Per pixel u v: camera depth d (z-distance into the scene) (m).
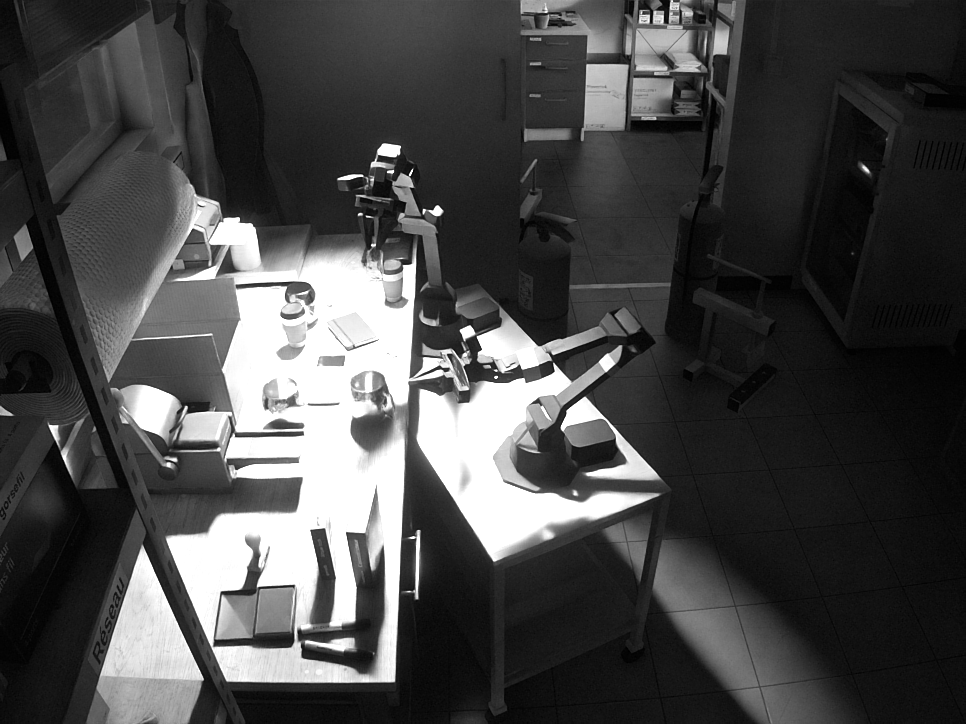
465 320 2.377
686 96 5.694
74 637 0.744
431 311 2.312
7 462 0.721
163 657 1.298
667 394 3.297
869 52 3.257
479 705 2.173
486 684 2.229
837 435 3.068
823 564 2.546
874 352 3.522
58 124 6.415
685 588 2.495
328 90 3.223
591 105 5.672
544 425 1.843
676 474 2.917
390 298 2.207
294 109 3.261
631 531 2.699
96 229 1.075
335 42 3.106
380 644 1.335
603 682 2.226
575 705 2.167
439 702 2.181
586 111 5.697
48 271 0.748
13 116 0.626
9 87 0.616
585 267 4.147
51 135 6.185
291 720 1.605
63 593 0.788
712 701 2.158
